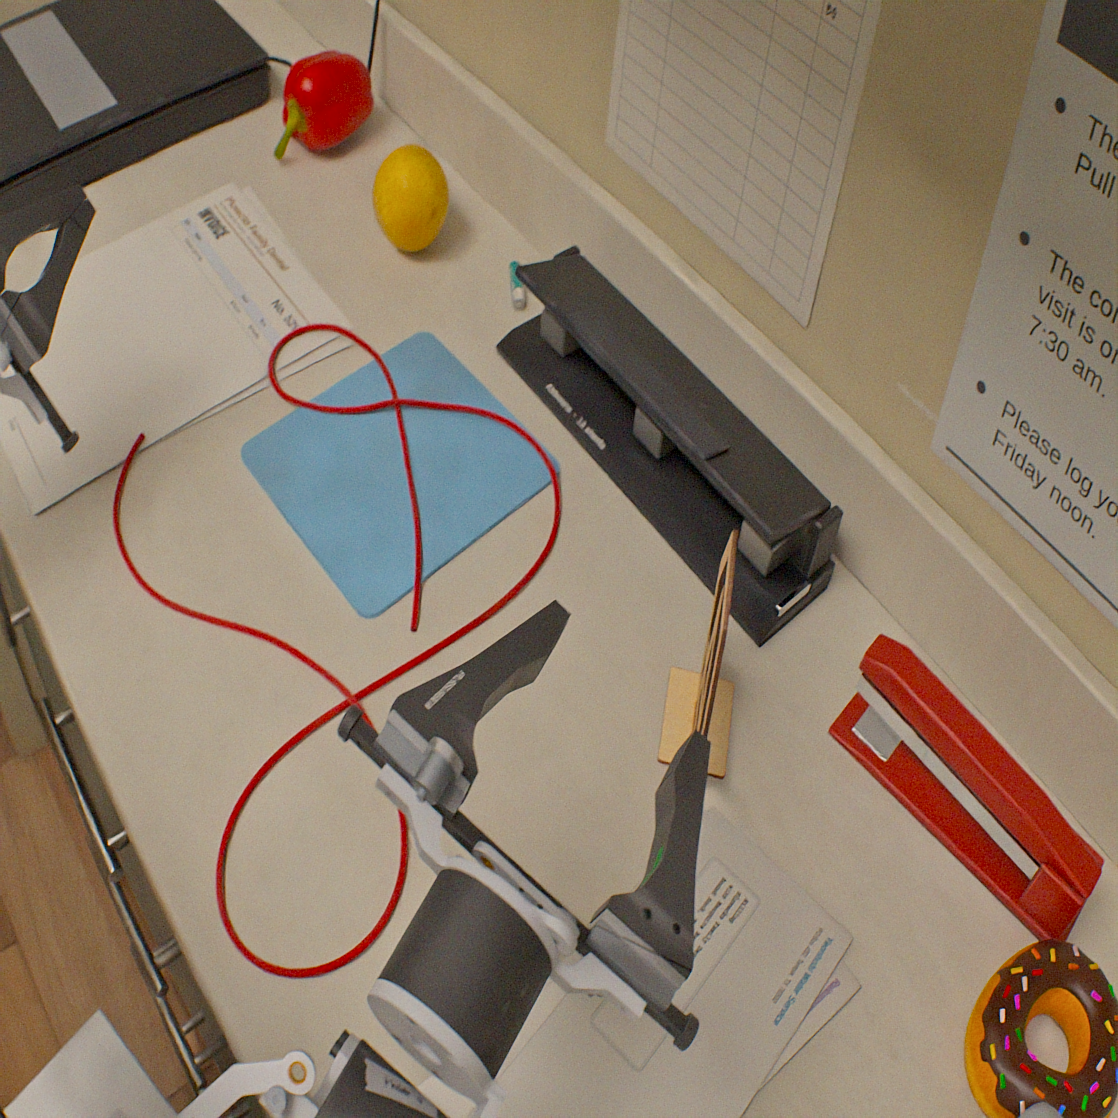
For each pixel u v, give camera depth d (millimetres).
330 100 954
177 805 615
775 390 757
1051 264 561
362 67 981
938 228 618
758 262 750
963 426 653
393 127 1033
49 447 760
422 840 435
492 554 742
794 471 723
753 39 679
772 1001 574
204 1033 1258
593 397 817
